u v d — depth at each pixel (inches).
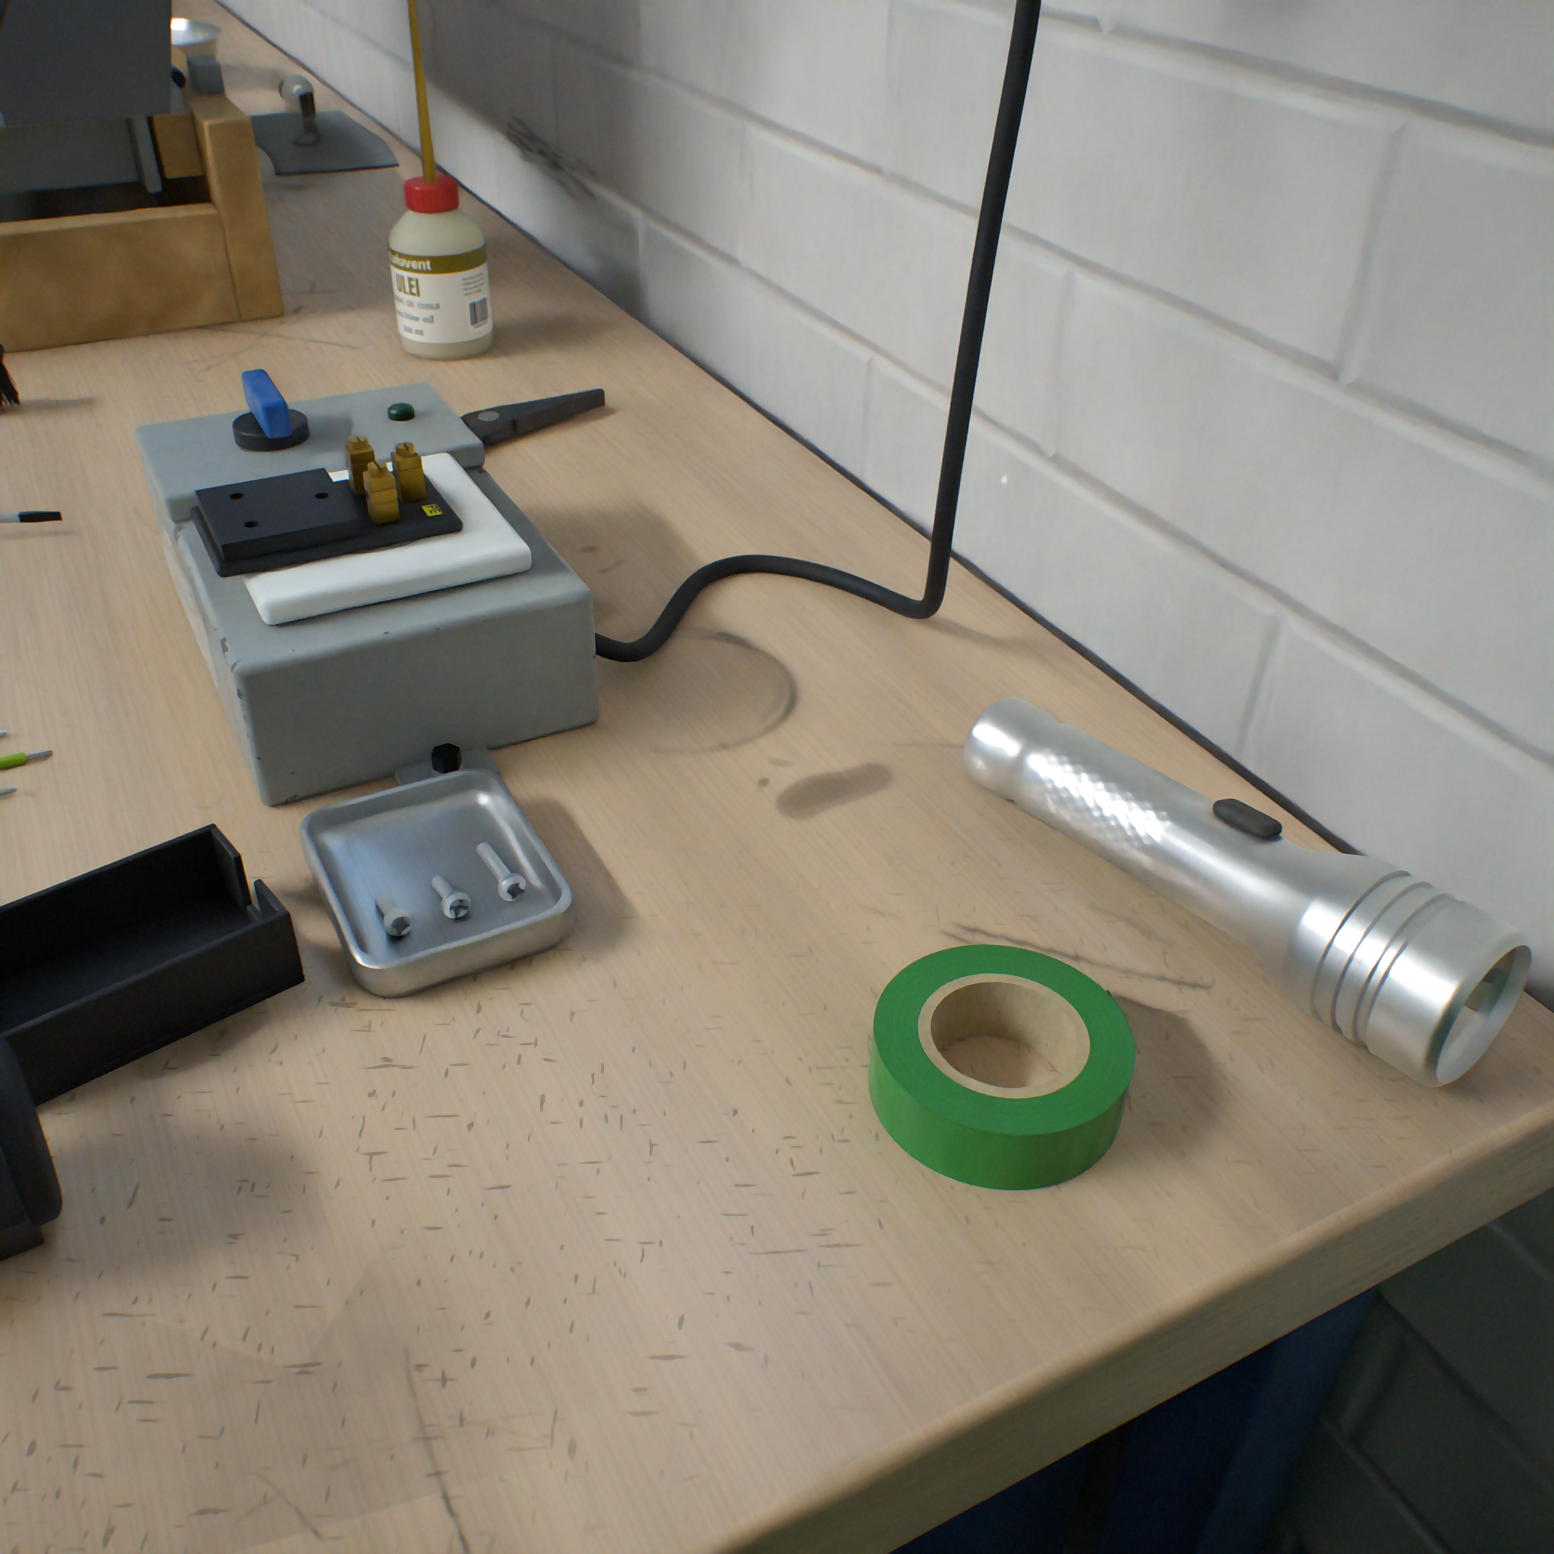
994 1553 20.75
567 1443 11.03
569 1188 12.95
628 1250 12.44
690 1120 13.62
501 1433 11.08
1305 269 16.99
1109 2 18.66
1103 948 15.69
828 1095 13.91
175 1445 10.93
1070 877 16.65
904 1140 13.32
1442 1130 13.73
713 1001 14.90
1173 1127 13.68
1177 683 20.93
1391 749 17.71
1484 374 15.27
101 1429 11.02
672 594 21.85
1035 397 22.14
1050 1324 11.95
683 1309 11.99
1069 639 22.97
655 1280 12.20
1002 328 22.43
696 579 21.71
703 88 29.07
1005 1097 12.96
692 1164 13.20
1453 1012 13.13
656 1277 12.23
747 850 16.91
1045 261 21.11
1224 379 18.58
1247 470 18.64
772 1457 10.97
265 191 39.84
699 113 29.50
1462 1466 19.84
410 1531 10.46
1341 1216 12.92
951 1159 13.00
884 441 26.40
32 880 16.17
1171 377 19.43
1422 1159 13.44
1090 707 19.58
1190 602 20.24
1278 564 18.58
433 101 45.01
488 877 16.16
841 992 15.05
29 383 28.09
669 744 18.63
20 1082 12.18
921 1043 13.47
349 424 20.86
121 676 19.64
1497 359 15.09
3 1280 12.05
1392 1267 13.98
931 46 22.18
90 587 21.61
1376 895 13.97
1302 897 14.28
